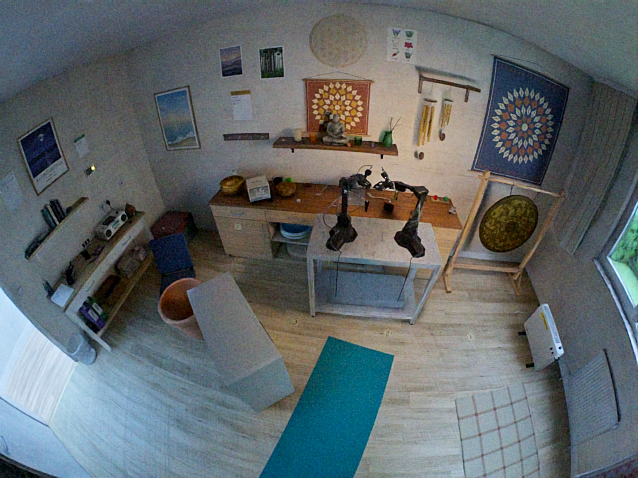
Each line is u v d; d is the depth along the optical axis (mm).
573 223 1581
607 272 1225
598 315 1207
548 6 428
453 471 1117
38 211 1261
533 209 1864
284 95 2051
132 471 975
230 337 1338
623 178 984
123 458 1039
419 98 1857
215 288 1612
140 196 2701
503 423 1318
